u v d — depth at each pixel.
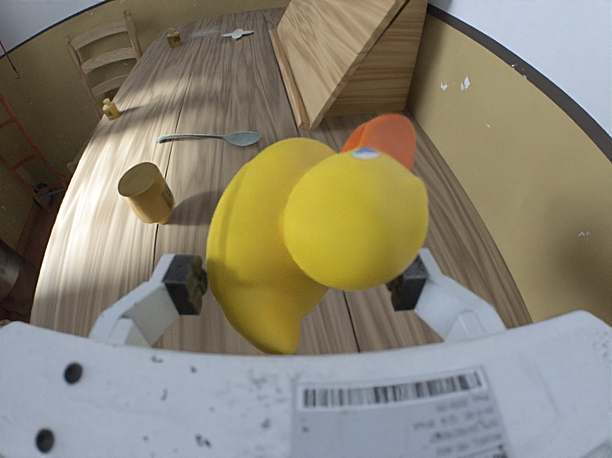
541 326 0.057
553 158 0.200
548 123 0.196
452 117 0.350
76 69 0.913
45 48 0.797
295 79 0.491
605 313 0.152
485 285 0.277
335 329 0.258
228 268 0.098
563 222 0.200
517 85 0.221
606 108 0.130
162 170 0.387
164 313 0.087
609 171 0.141
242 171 0.109
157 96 0.525
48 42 0.783
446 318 0.083
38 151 1.024
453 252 0.303
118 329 0.066
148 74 0.605
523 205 0.253
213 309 0.270
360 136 0.090
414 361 0.053
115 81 1.042
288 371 0.053
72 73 0.962
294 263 0.100
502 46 0.221
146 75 0.603
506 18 0.199
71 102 1.079
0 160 1.042
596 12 0.103
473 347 0.055
